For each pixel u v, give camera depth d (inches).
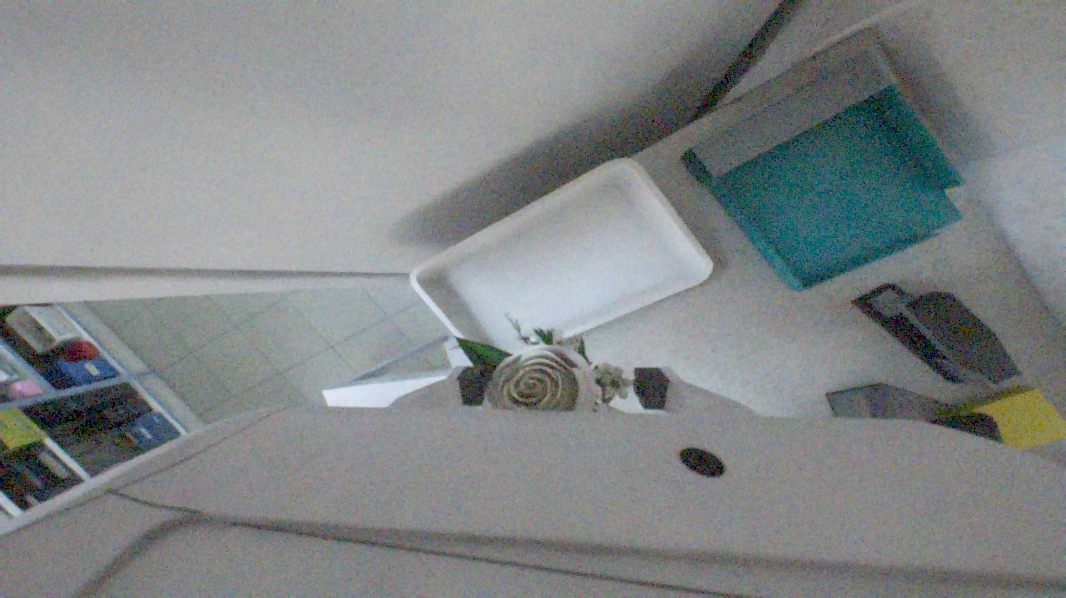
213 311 58.18
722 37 9.45
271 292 55.27
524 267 12.15
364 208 9.58
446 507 1.98
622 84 9.44
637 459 2.35
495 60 6.27
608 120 11.48
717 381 12.24
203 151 5.28
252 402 62.11
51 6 3.05
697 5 7.47
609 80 8.90
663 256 11.29
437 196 11.11
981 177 9.34
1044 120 7.70
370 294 52.42
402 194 9.82
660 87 10.81
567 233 11.61
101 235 6.01
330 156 6.76
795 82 9.65
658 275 11.48
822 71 9.49
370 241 12.28
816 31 10.37
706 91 13.14
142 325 61.61
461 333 11.97
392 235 12.72
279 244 9.35
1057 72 7.09
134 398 61.36
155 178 5.36
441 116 7.14
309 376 58.44
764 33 11.78
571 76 7.91
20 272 6.28
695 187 10.75
